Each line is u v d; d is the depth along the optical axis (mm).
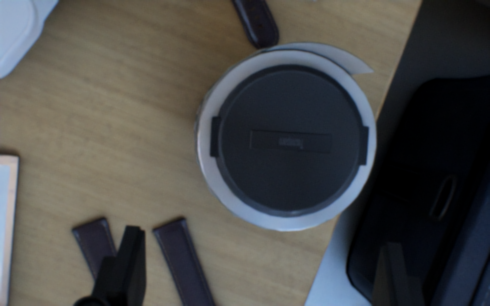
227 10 458
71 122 453
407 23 471
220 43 459
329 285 726
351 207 723
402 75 719
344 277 727
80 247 457
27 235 455
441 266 492
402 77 719
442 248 501
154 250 464
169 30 455
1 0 413
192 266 463
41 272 457
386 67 472
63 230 457
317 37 466
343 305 729
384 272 282
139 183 460
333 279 726
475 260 481
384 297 278
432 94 647
